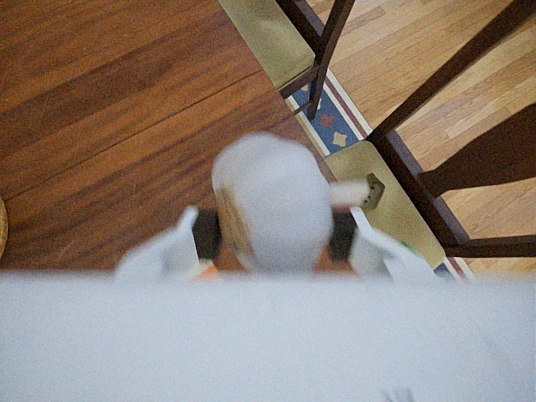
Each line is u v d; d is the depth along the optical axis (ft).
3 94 1.181
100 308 0.190
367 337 0.171
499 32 1.228
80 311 0.188
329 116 3.957
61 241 1.081
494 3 4.496
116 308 0.190
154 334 0.173
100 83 1.213
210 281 0.214
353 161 2.223
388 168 2.240
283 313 0.186
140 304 0.193
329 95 4.019
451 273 3.626
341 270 1.114
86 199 1.116
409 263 0.263
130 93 1.211
